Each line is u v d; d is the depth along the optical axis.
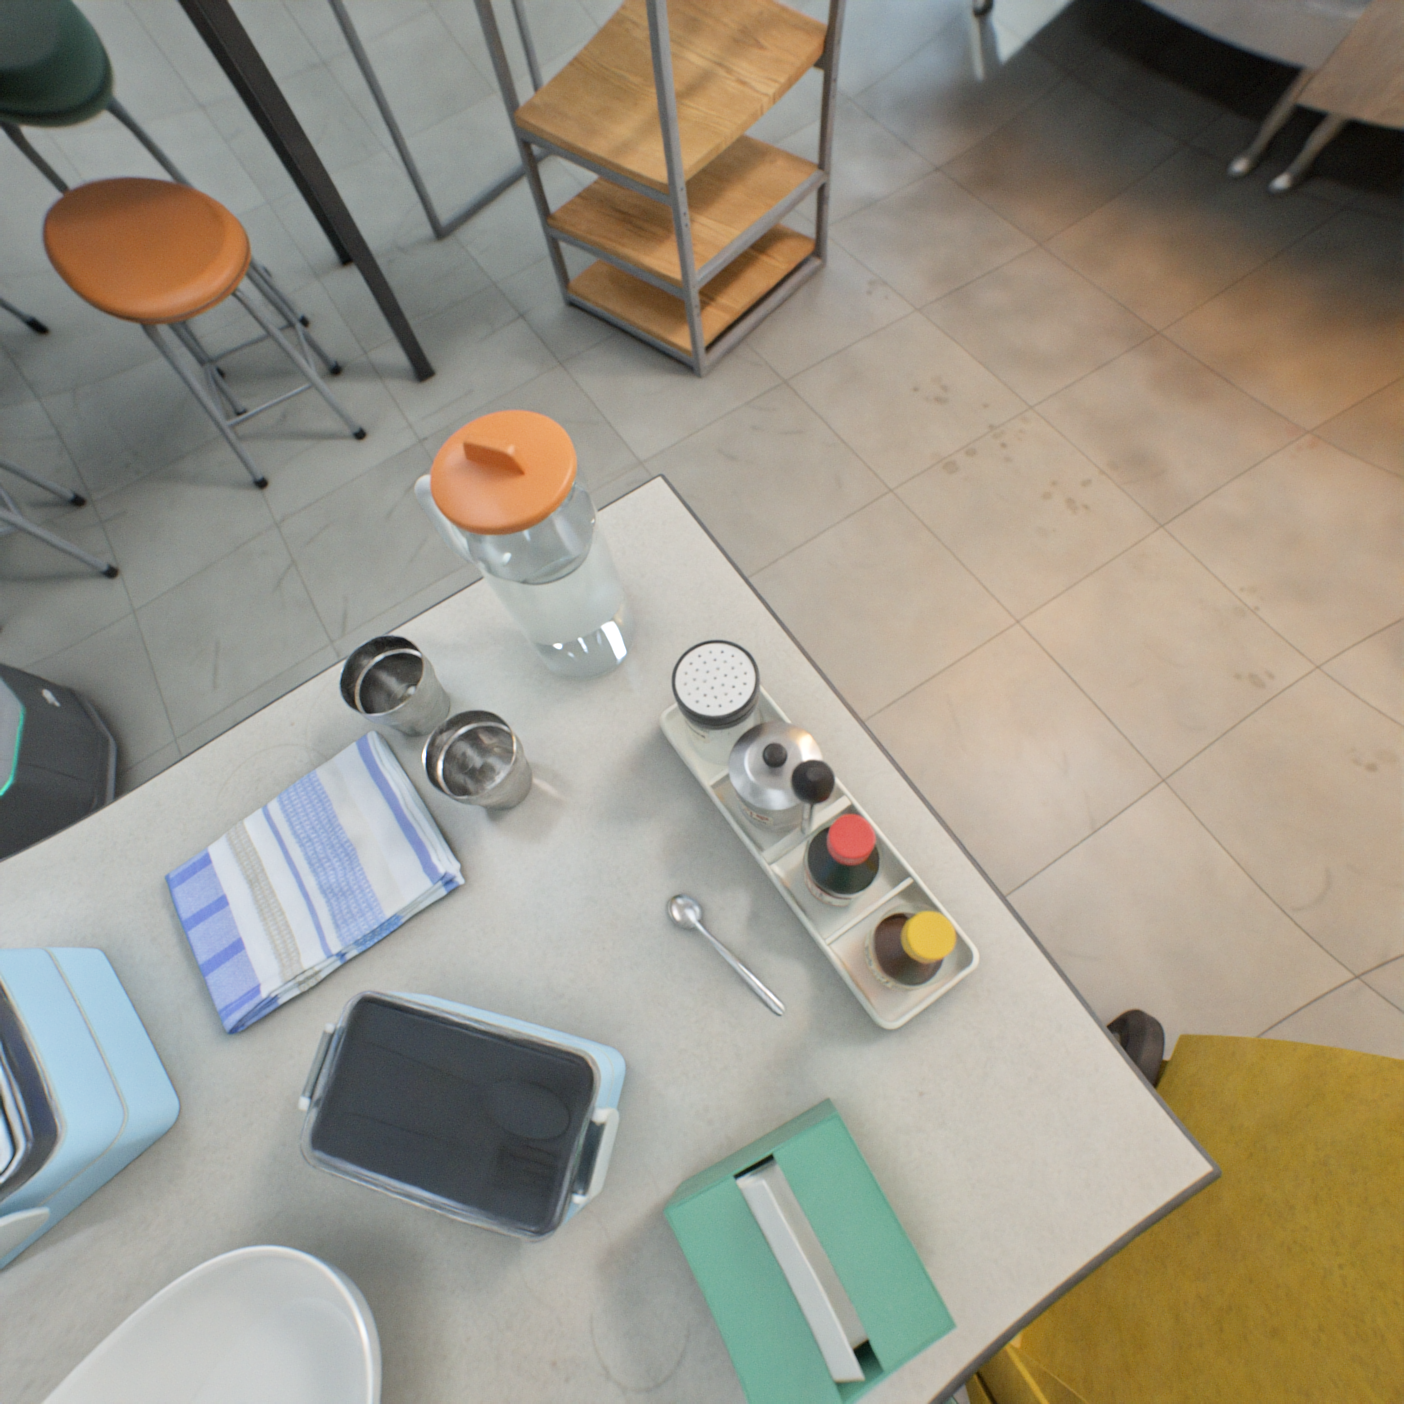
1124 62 2.028
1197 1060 0.935
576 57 1.547
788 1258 0.427
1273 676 1.390
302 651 1.646
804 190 1.654
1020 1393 0.887
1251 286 1.731
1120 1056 0.530
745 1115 0.544
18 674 1.469
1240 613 1.443
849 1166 0.447
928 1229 0.504
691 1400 0.486
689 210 1.668
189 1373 0.511
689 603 0.705
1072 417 1.655
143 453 1.938
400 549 1.718
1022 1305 0.485
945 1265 0.495
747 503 1.660
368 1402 0.441
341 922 0.610
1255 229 1.785
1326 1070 0.752
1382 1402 0.640
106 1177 0.567
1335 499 1.511
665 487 0.757
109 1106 0.540
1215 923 1.245
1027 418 1.666
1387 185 1.762
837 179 2.036
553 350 1.897
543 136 1.498
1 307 2.151
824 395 1.748
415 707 0.625
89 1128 0.523
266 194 2.280
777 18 1.509
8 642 1.748
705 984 0.580
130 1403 0.499
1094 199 1.895
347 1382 0.503
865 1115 0.536
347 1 2.525
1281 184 1.796
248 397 1.971
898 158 2.041
